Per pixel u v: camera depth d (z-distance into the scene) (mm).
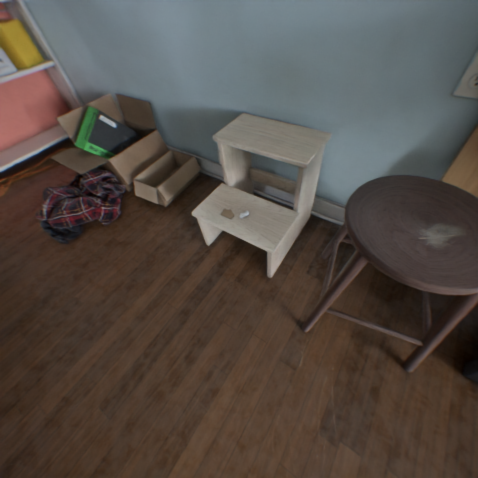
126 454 632
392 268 430
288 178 1083
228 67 869
